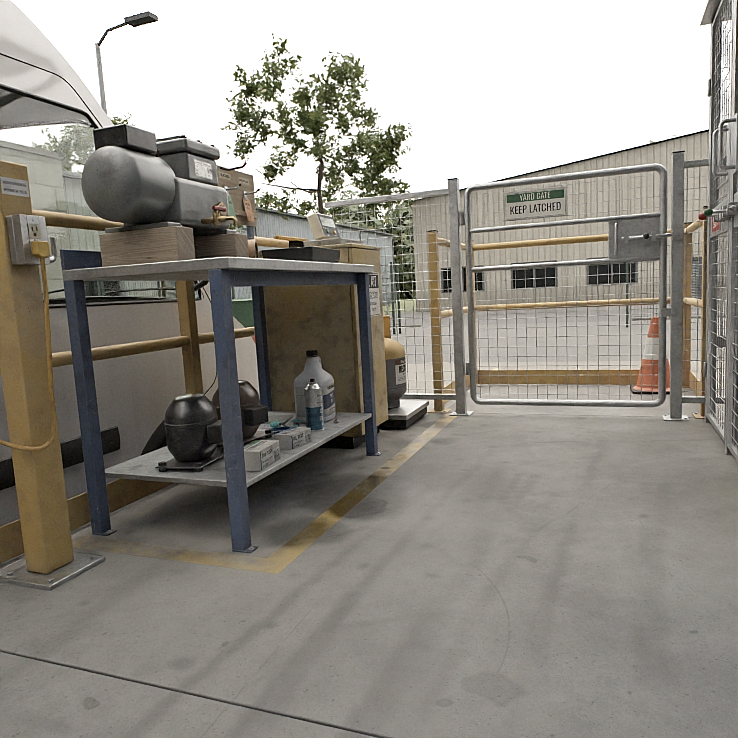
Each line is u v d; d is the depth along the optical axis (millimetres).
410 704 1039
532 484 2144
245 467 1824
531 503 1959
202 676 1148
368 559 1613
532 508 1915
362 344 2578
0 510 1996
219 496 2198
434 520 1860
